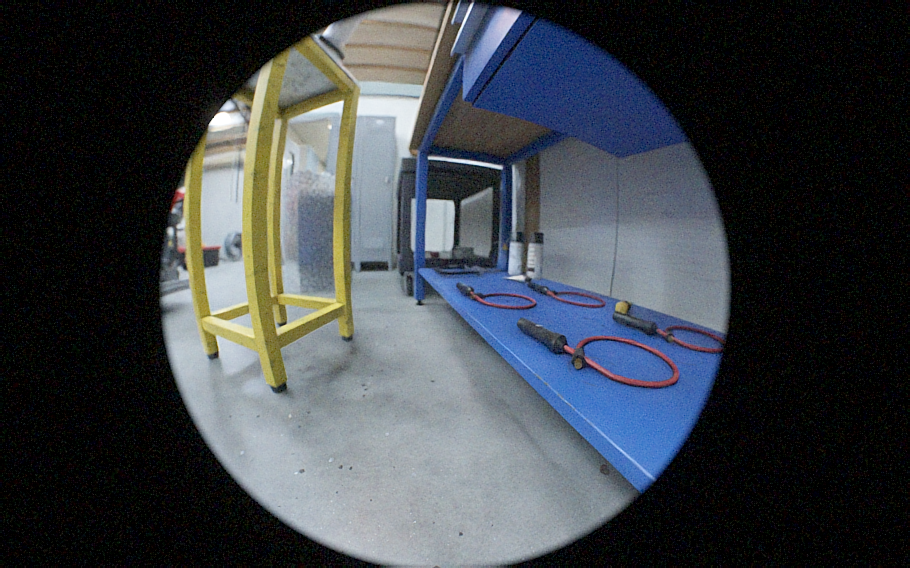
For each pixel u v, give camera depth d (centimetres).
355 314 102.4
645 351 26.2
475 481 26.9
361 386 50.0
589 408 16.9
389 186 231.4
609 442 12.8
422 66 428.0
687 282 42.2
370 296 137.3
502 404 45.4
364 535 17.5
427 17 291.0
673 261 46.1
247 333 41.0
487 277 93.5
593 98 27.2
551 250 102.4
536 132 82.5
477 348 73.3
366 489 24.3
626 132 34.5
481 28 24.1
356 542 16.4
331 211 148.3
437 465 29.9
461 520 20.6
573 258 88.3
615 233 66.3
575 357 24.2
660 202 48.0
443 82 54.4
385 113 249.9
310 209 134.3
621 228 63.5
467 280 84.7
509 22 17.1
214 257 296.0
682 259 43.4
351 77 52.9
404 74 448.5
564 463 28.3
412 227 291.5
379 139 217.2
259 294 37.3
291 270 142.5
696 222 38.3
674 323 36.6
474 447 33.8
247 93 45.2
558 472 26.8
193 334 59.8
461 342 77.8
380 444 33.4
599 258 74.4
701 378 17.2
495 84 28.9
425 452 32.5
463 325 94.2
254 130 30.3
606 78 21.6
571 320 41.4
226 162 533.9
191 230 40.1
